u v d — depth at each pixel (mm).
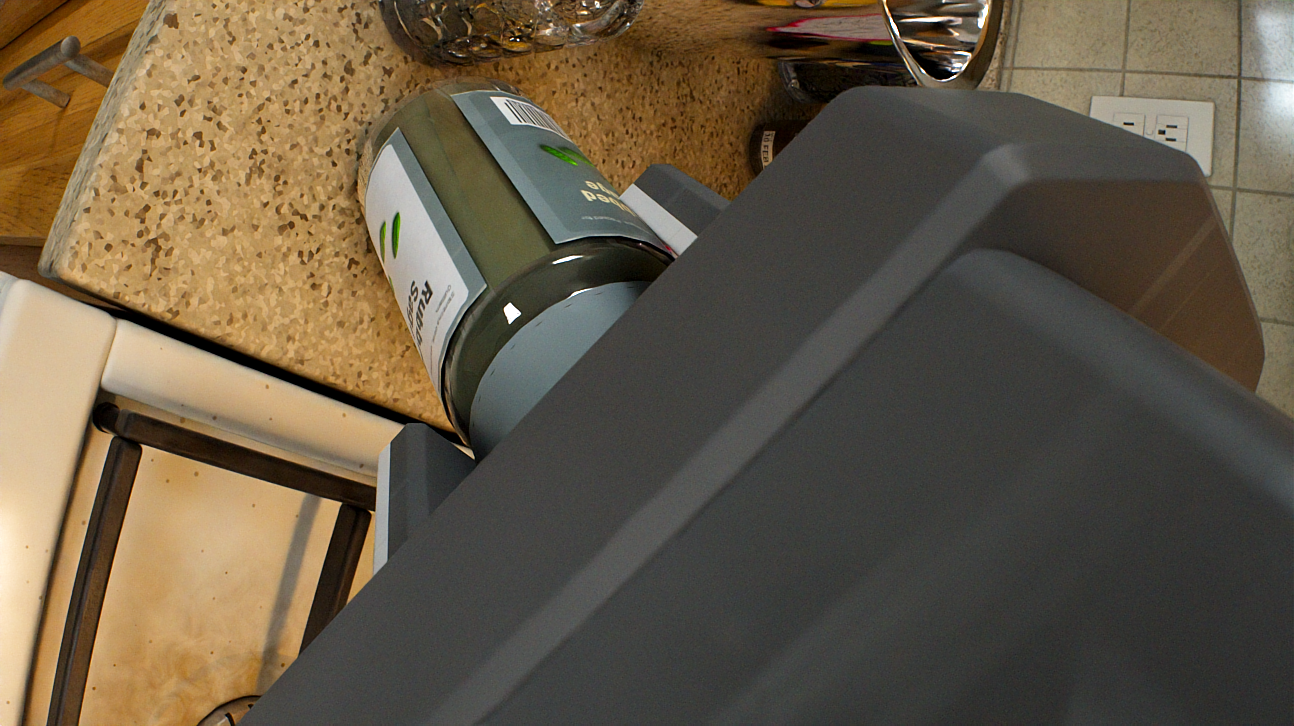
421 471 133
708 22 489
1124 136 70
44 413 324
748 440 64
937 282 62
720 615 58
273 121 392
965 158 63
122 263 347
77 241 330
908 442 56
